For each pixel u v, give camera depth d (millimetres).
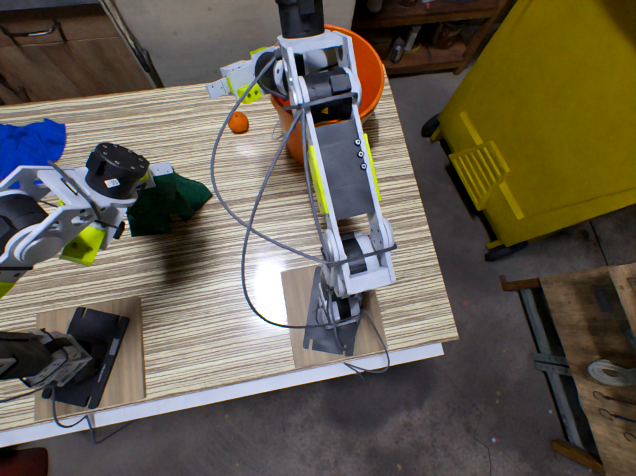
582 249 1798
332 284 467
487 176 1489
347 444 1488
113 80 1280
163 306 825
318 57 423
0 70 1149
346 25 1027
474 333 1647
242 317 831
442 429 1528
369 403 1536
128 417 762
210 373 794
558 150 1142
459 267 1728
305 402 1520
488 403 1569
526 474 1503
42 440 1417
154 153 926
